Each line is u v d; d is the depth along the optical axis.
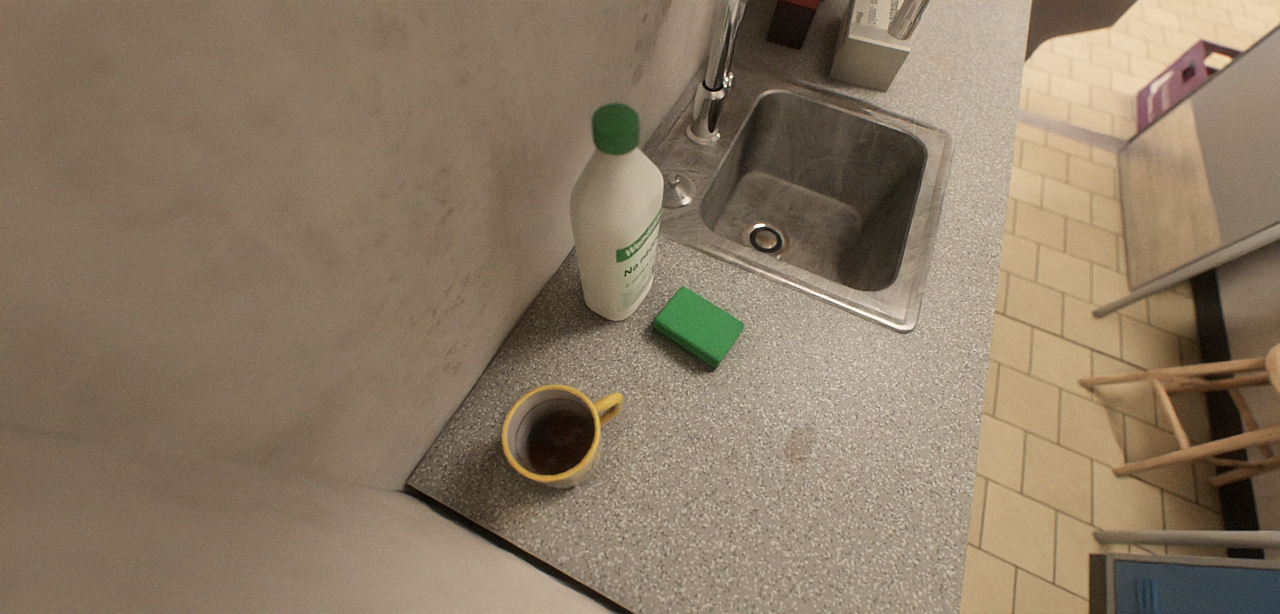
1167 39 2.517
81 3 0.131
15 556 0.099
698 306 0.491
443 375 0.408
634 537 0.409
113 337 0.171
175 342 0.192
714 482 0.435
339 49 0.203
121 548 0.121
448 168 0.300
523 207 0.413
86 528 0.122
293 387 0.259
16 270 0.141
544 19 0.326
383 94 0.233
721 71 0.561
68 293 0.154
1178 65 2.051
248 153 0.187
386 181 0.258
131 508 0.144
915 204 0.617
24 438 0.151
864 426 0.468
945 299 0.548
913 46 0.799
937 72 0.766
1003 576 1.210
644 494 0.427
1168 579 1.036
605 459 0.440
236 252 0.199
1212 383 1.331
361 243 0.260
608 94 0.476
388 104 0.238
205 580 0.127
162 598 0.111
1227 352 1.487
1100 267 1.726
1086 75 2.317
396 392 0.353
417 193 0.284
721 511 0.423
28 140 0.132
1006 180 0.650
